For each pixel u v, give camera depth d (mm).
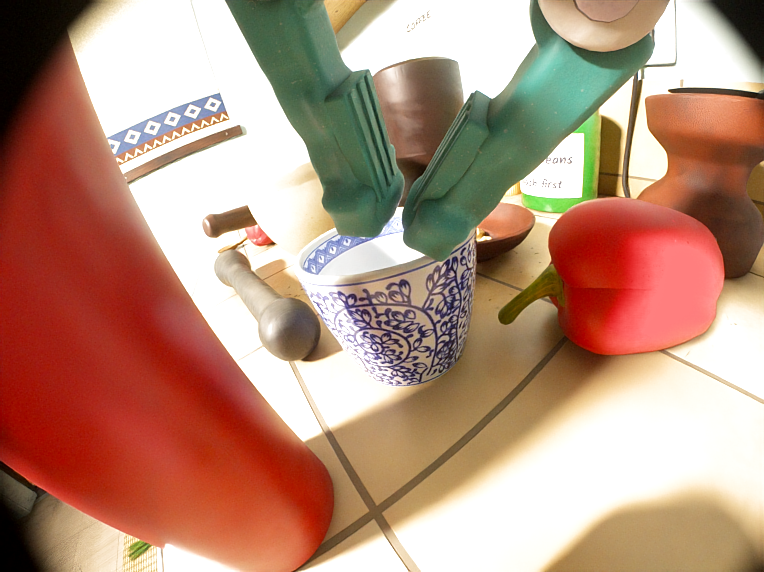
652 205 75
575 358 120
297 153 984
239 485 51
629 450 78
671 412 82
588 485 75
